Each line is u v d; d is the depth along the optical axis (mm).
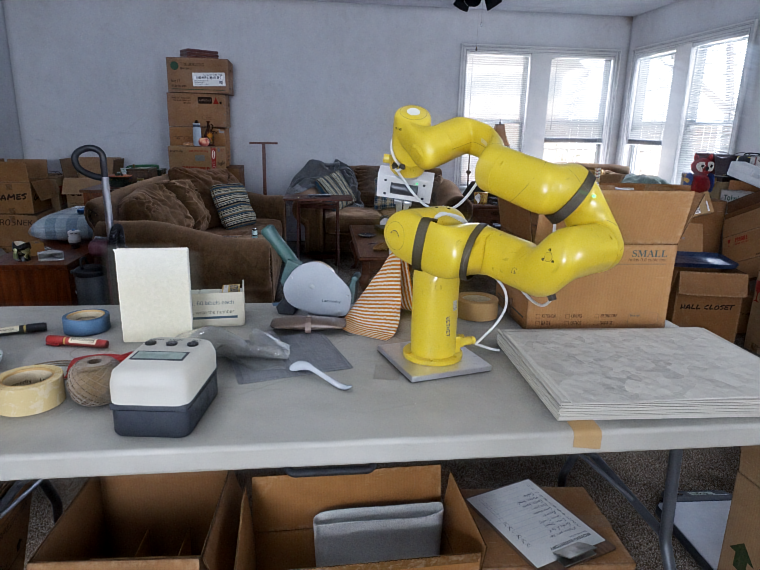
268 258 3047
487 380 1128
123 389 873
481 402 1036
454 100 6182
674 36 5484
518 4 5710
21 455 844
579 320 1411
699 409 989
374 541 1433
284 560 1514
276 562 1512
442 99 6165
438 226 1003
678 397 995
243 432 916
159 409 882
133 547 1543
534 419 979
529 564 1325
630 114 6254
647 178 5282
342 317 1480
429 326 1153
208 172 4649
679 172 5456
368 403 1022
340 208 5546
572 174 931
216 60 5368
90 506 1432
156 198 3394
